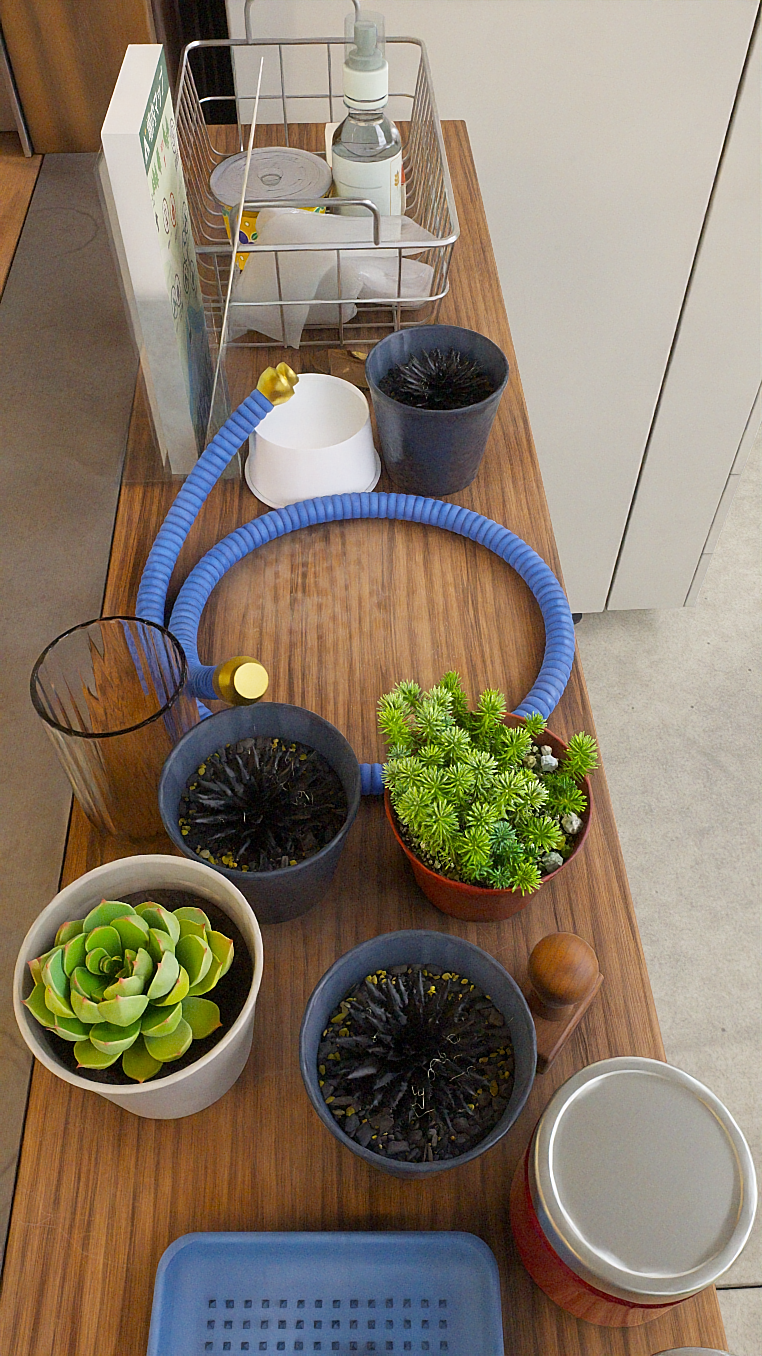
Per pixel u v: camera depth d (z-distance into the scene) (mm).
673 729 1637
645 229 1164
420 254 818
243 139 933
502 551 605
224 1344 371
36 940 388
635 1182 332
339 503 620
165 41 988
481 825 412
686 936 1426
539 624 585
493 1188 407
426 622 585
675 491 1485
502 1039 387
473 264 810
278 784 433
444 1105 367
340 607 592
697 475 1463
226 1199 404
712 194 1142
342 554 618
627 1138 340
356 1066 369
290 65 1009
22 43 846
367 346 744
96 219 848
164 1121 422
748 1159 336
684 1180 333
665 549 1580
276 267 673
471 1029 381
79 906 406
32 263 808
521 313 1241
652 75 1034
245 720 460
